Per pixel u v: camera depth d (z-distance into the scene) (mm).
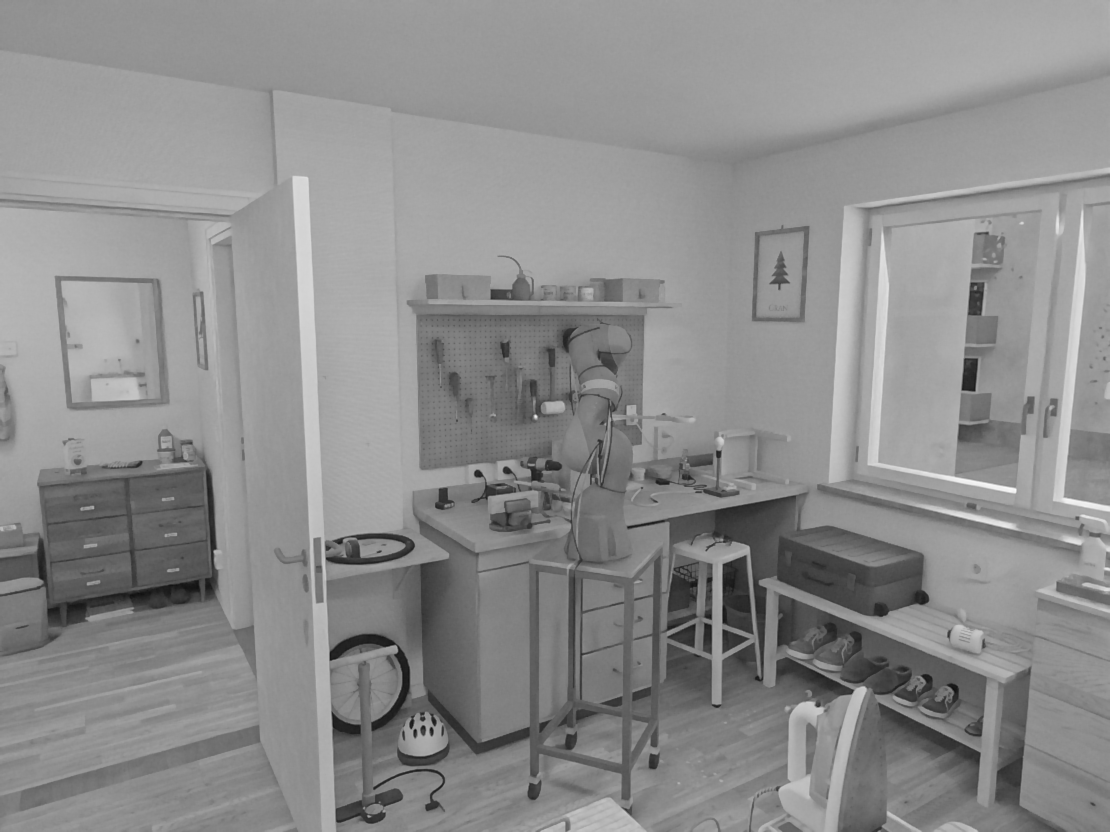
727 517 4143
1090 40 2235
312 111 2808
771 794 2721
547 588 2967
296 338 2038
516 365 3438
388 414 3106
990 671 2595
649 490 3569
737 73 2527
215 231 3606
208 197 2701
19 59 2387
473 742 2965
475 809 2630
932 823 2576
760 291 3922
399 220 3093
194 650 3860
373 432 3081
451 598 3023
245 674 3605
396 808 2635
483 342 3335
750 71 2506
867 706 1162
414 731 2906
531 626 2594
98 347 4376
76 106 2478
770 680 3488
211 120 2688
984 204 3093
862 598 3063
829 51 2318
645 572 3231
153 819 2582
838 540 3362
